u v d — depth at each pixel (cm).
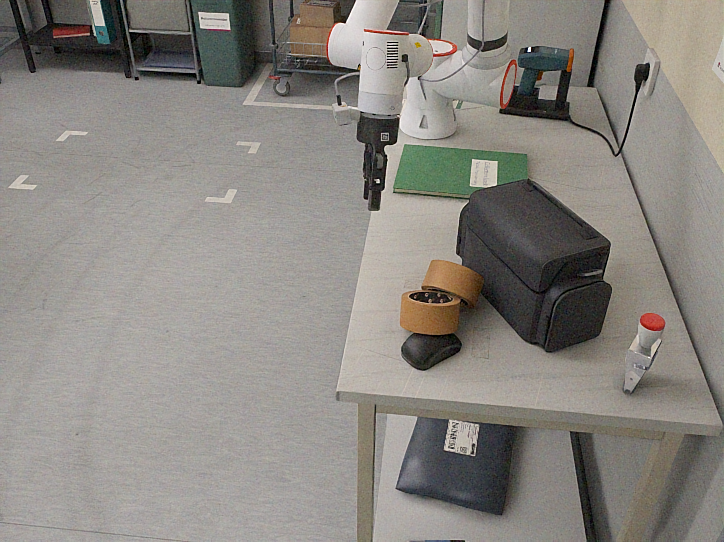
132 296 266.3
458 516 163.7
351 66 136.7
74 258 285.3
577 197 160.5
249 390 228.4
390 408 117.7
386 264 139.6
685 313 130.3
